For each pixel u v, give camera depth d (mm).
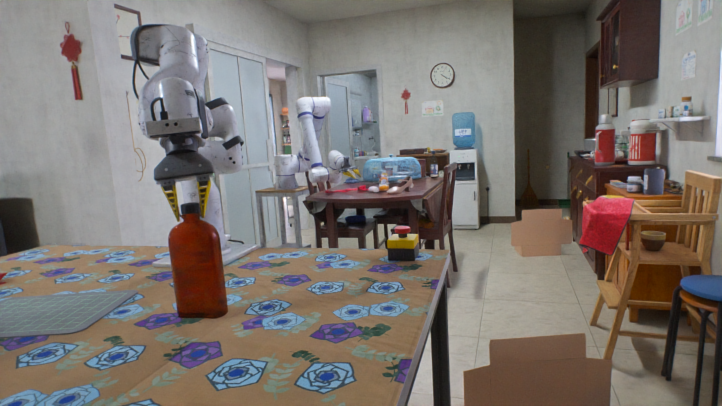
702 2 2389
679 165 2743
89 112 2117
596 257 3151
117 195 2165
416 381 2086
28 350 716
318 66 5863
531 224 3945
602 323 2577
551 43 6206
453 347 2394
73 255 1368
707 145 2353
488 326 2625
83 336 758
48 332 778
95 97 2092
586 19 5919
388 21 5499
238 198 4240
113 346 713
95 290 1008
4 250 2185
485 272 3623
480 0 5149
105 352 693
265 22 4840
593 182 3174
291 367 614
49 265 1261
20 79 2215
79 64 2089
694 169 2522
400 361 613
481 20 5180
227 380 589
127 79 3078
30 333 778
